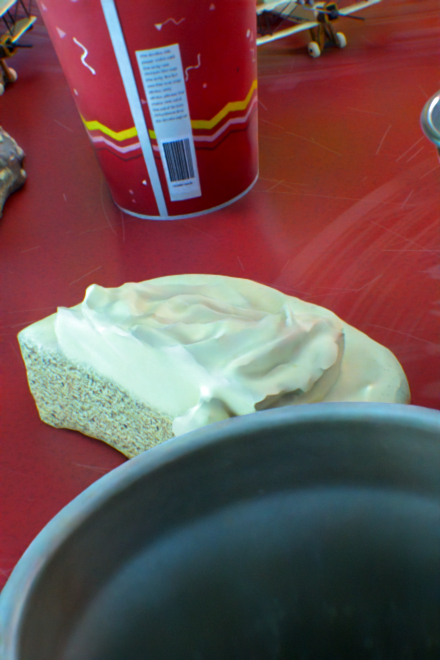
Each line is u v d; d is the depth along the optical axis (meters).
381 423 0.318
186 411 0.429
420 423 0.314
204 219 0.593
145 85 0.558
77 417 0.487
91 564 0.310
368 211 0.579
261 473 0.326
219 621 0.330
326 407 0.321
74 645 0.304
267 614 0.333
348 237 0.566
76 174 0.640
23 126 0.684
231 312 0.467
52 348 0.483
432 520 0.321
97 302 0.456
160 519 0.321
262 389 0.417
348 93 0.661
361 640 0.336
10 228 0.612
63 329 0.473
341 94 0.661
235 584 0.329
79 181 0.634
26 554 0.299
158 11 0.539
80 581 0.308
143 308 0.459
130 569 0.318
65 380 0.482
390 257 0.551
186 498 0.323
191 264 0.568
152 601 0.320
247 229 0.582
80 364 0.476
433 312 0.519
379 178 0.598
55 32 0.563
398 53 0.685
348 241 0.564
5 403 0.516
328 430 0.322
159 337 0.430
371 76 0.670
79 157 0.652
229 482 0.325
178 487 0.321
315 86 0.671
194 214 0.596
